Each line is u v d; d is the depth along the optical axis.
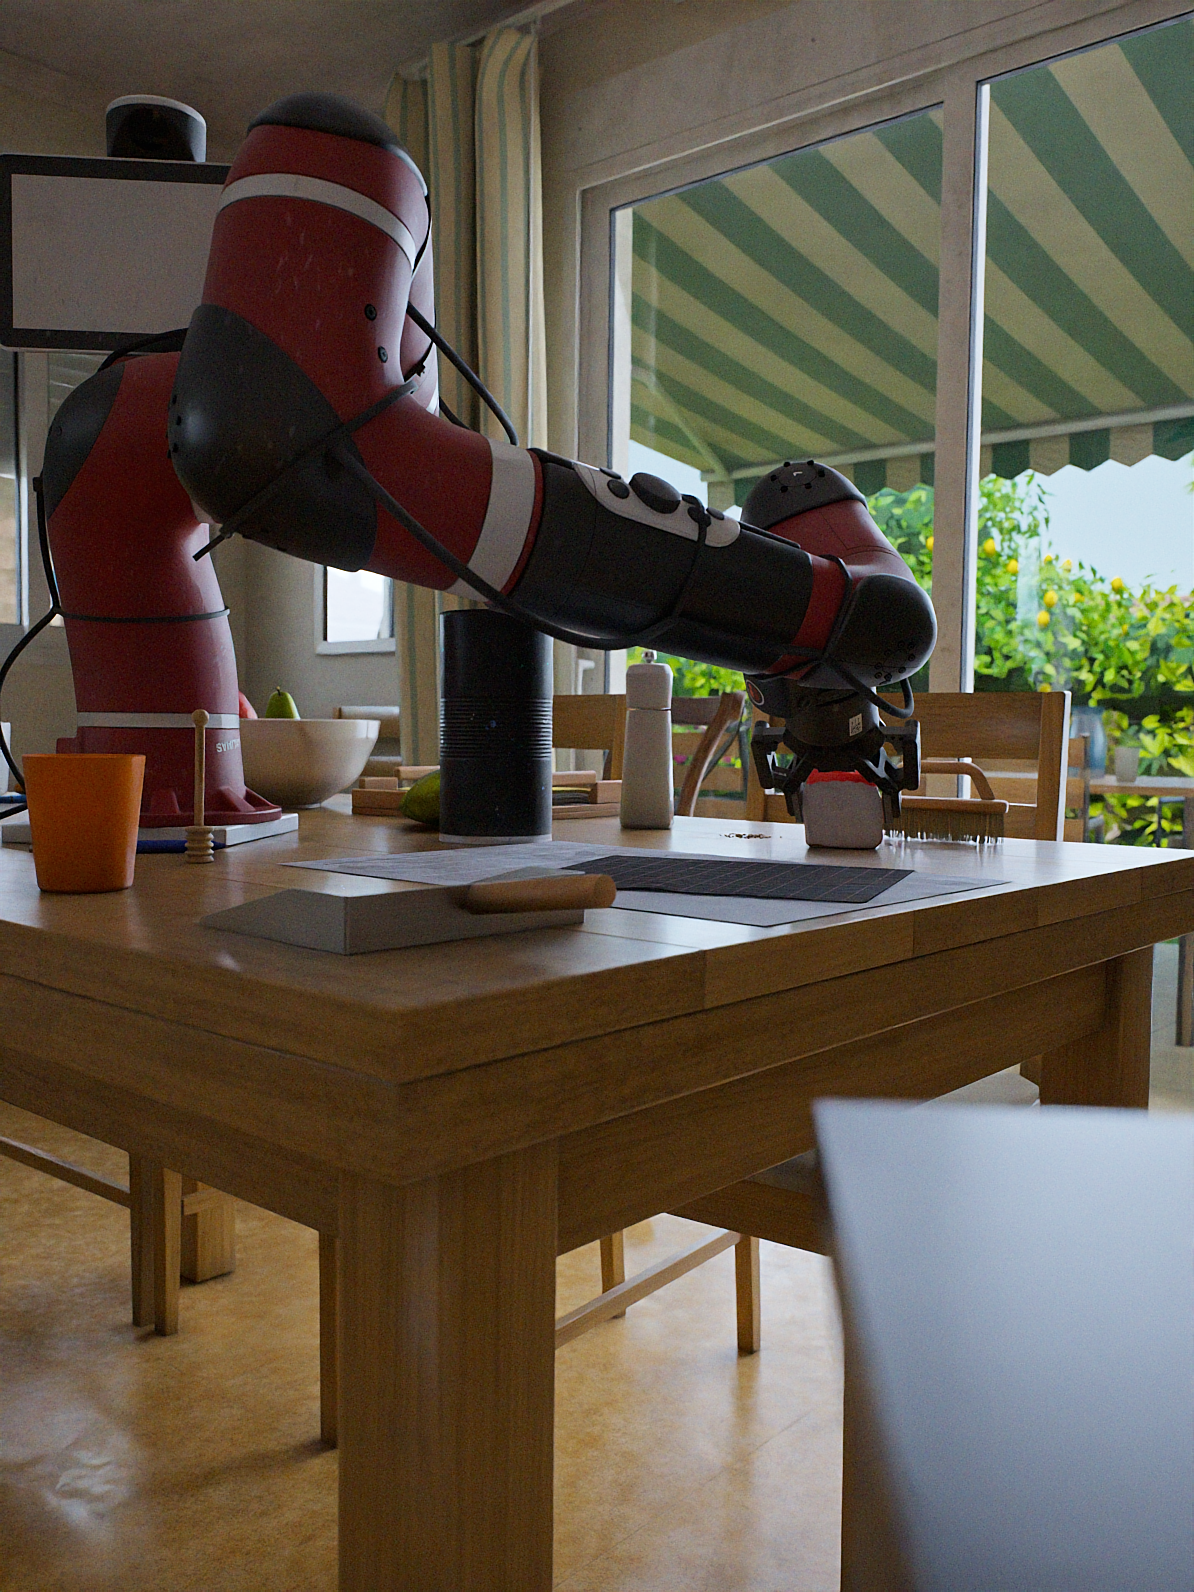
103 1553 1.384
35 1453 1.571
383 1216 0.569
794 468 0.949
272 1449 1.586
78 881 0.790
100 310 1.141
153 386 1.040
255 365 0.650
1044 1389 0.108
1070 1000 1.061
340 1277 0.590
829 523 0.910
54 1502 1.473
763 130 2.857
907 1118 0.184
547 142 3.214
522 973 0.553
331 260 0.666
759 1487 1.519
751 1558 1.389
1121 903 1.010
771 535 0.812
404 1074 0.485
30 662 3.596
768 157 2.861
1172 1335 0.119
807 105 2.736
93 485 1.065
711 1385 1.754
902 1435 0.101
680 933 0.666
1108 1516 0.091
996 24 2.469
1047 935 0.920
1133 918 1.042
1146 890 1.049
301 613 3.907
